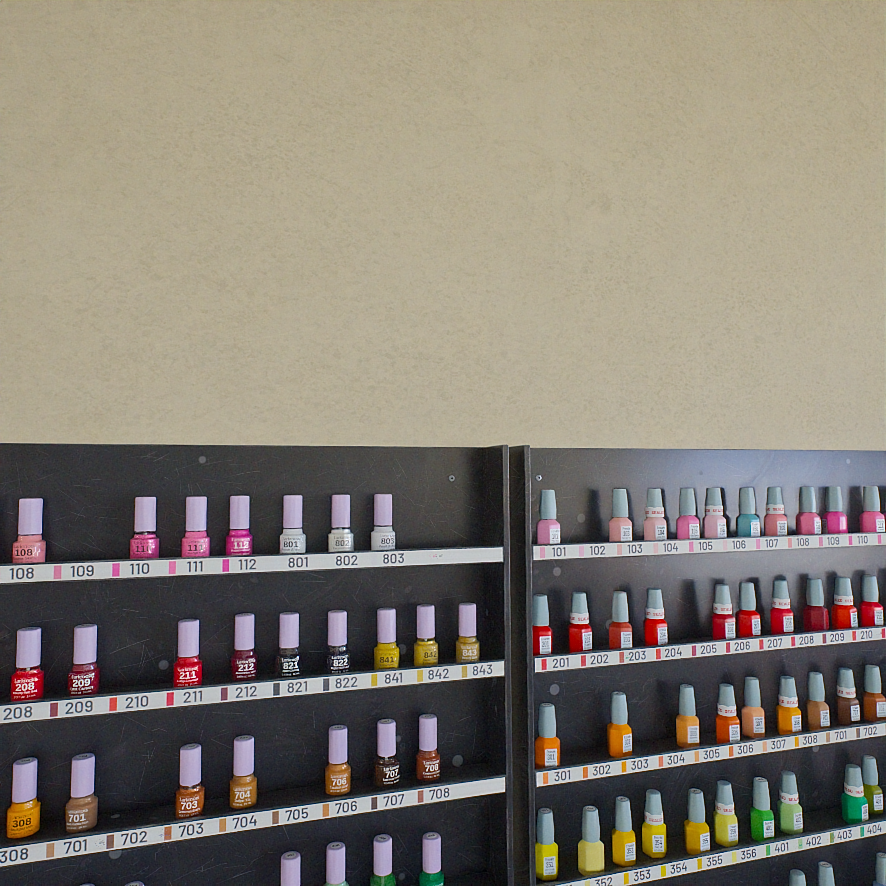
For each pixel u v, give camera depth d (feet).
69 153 2.513
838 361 3.511
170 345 2.577
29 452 2.404
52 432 2.445
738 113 3.415
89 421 2.482
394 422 2.812
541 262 3.049
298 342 2.717
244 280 2.670
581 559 3.003
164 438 2.552
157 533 2.510
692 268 3.282
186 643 2.373
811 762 3.298
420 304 2.874
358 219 2.817
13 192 2.452
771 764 3.231
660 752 2.816
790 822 3.071
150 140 2.598
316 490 2.686
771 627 3.175
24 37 2.492
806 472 3.388
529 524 2.696
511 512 2.827
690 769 3.102
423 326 2.872
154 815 2.392
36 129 2.486
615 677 3.019
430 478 2.824
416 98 2.921
